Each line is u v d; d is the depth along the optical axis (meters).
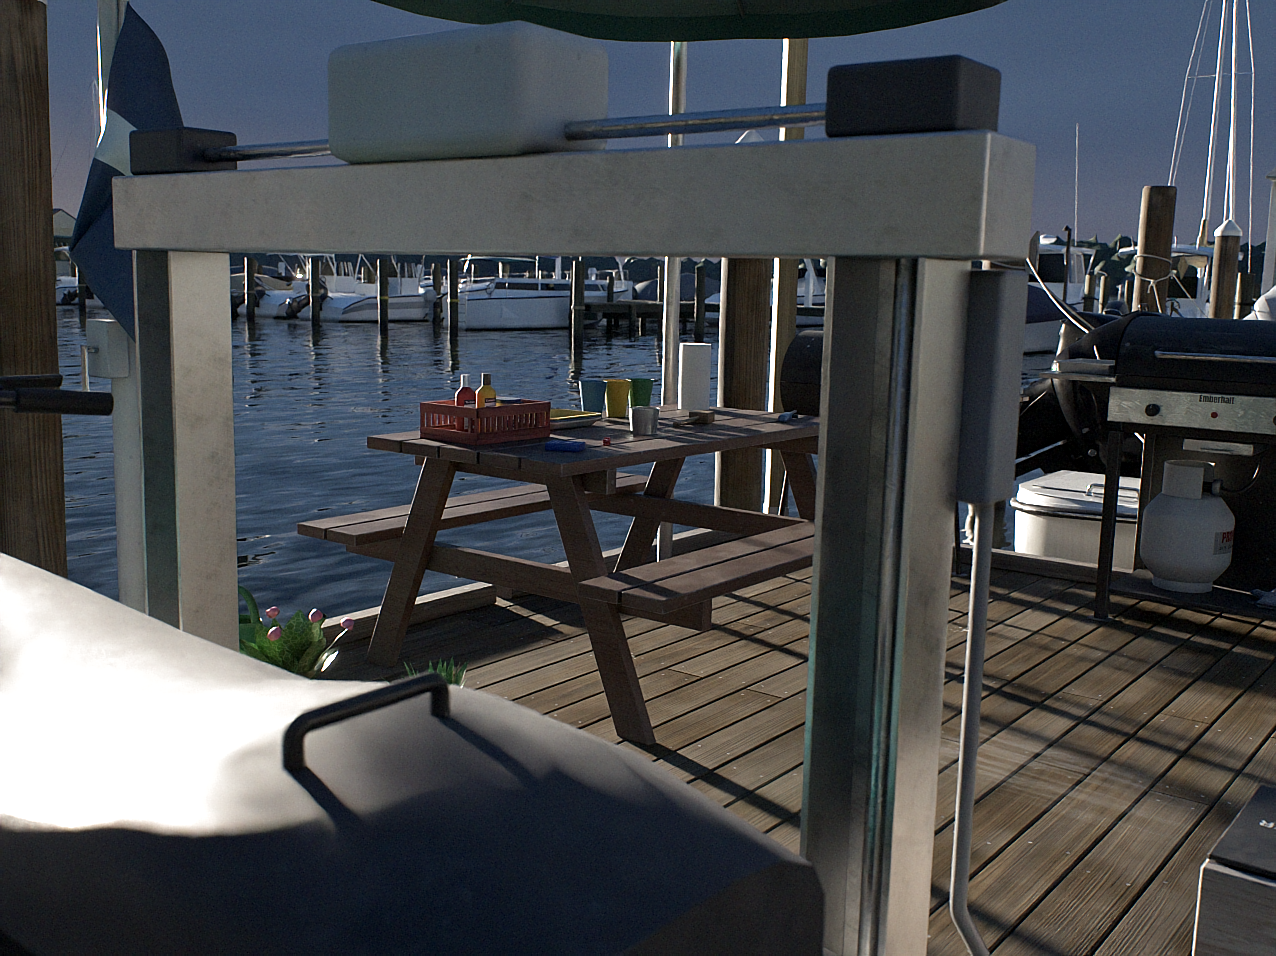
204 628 2.339
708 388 4.494
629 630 4.297
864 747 1.591
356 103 1.827
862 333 1.494
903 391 1.463
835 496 1.487
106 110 3.019
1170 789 3.036
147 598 2.364
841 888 1.620
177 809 0.837
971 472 1.476
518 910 0.757
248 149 2.130
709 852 0.858
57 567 3.486
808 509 4.231
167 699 1.155
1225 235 13.485
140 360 2.297
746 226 1.487
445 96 1.718
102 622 1.365
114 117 2.994
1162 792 3.017
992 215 1.330
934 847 2.689
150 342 2.308
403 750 0.922
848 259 1.447
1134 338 4.438
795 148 1.436
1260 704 3.682
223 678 1.223
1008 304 1.445
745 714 3.491
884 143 1.370
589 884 0.792
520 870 0.792
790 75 5.512
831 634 1.519
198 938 0.755
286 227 2.000
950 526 1.487
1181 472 4.502
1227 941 1.551
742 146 1.478
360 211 1.891
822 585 1.487
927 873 1.553
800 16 4.616
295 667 3.014
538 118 1.669
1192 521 4.451
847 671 1.564
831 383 1.448
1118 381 4.452
